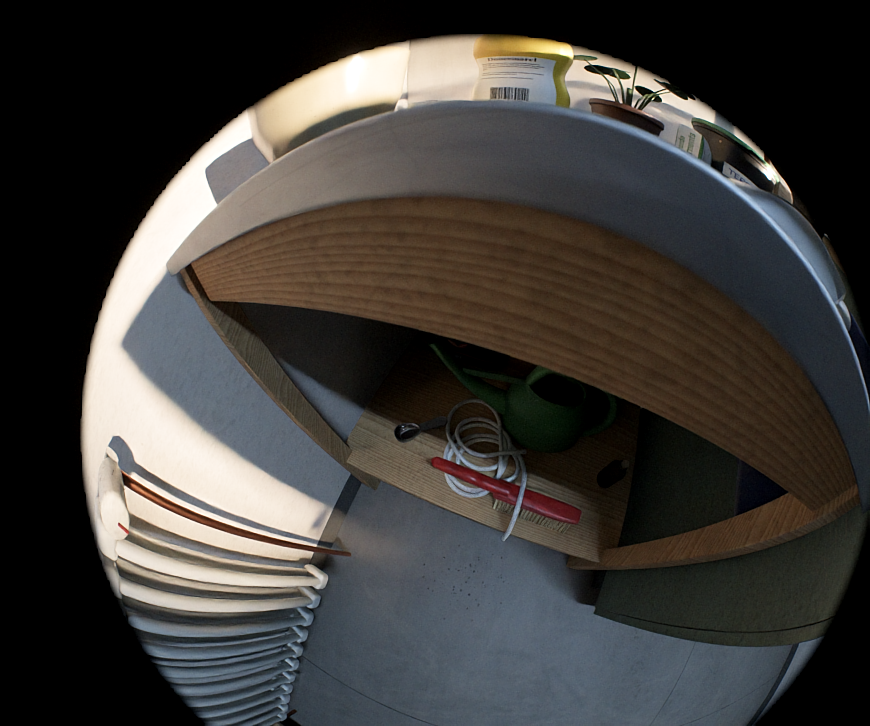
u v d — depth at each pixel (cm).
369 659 52.9
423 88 14.5
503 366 65.2
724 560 22.4
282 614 39.2
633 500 60.7
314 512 55.7
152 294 7.0
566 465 56.3
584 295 6.8
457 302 8.9
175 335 13.6
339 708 41.8
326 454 55.2
